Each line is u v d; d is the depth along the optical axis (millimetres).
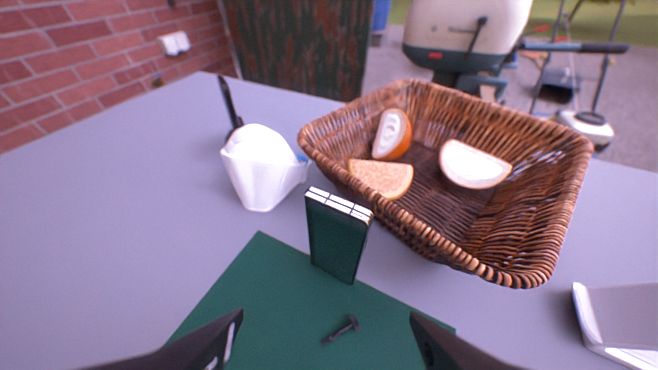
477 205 375
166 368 68
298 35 1448
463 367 70
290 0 1335
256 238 342
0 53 857
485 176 367
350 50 1319
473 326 262
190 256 322
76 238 342
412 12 741
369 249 330
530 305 277
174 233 349
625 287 246
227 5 1616
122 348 247
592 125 1475
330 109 628
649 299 227
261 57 1739
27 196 402
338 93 1548
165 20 1345
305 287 292
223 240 340
